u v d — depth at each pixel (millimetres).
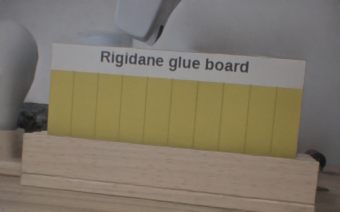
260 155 348
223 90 348
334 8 661
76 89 364
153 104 357
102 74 360
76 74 363
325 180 528
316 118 678
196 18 690
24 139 364
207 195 345
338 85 670
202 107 351
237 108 348
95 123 365
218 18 686
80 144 357
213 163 344
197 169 346
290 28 672
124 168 354
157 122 357
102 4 709
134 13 455
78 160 359
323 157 599
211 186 346
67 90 366
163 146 352
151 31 464
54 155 361
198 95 351
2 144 413
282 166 337
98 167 357
